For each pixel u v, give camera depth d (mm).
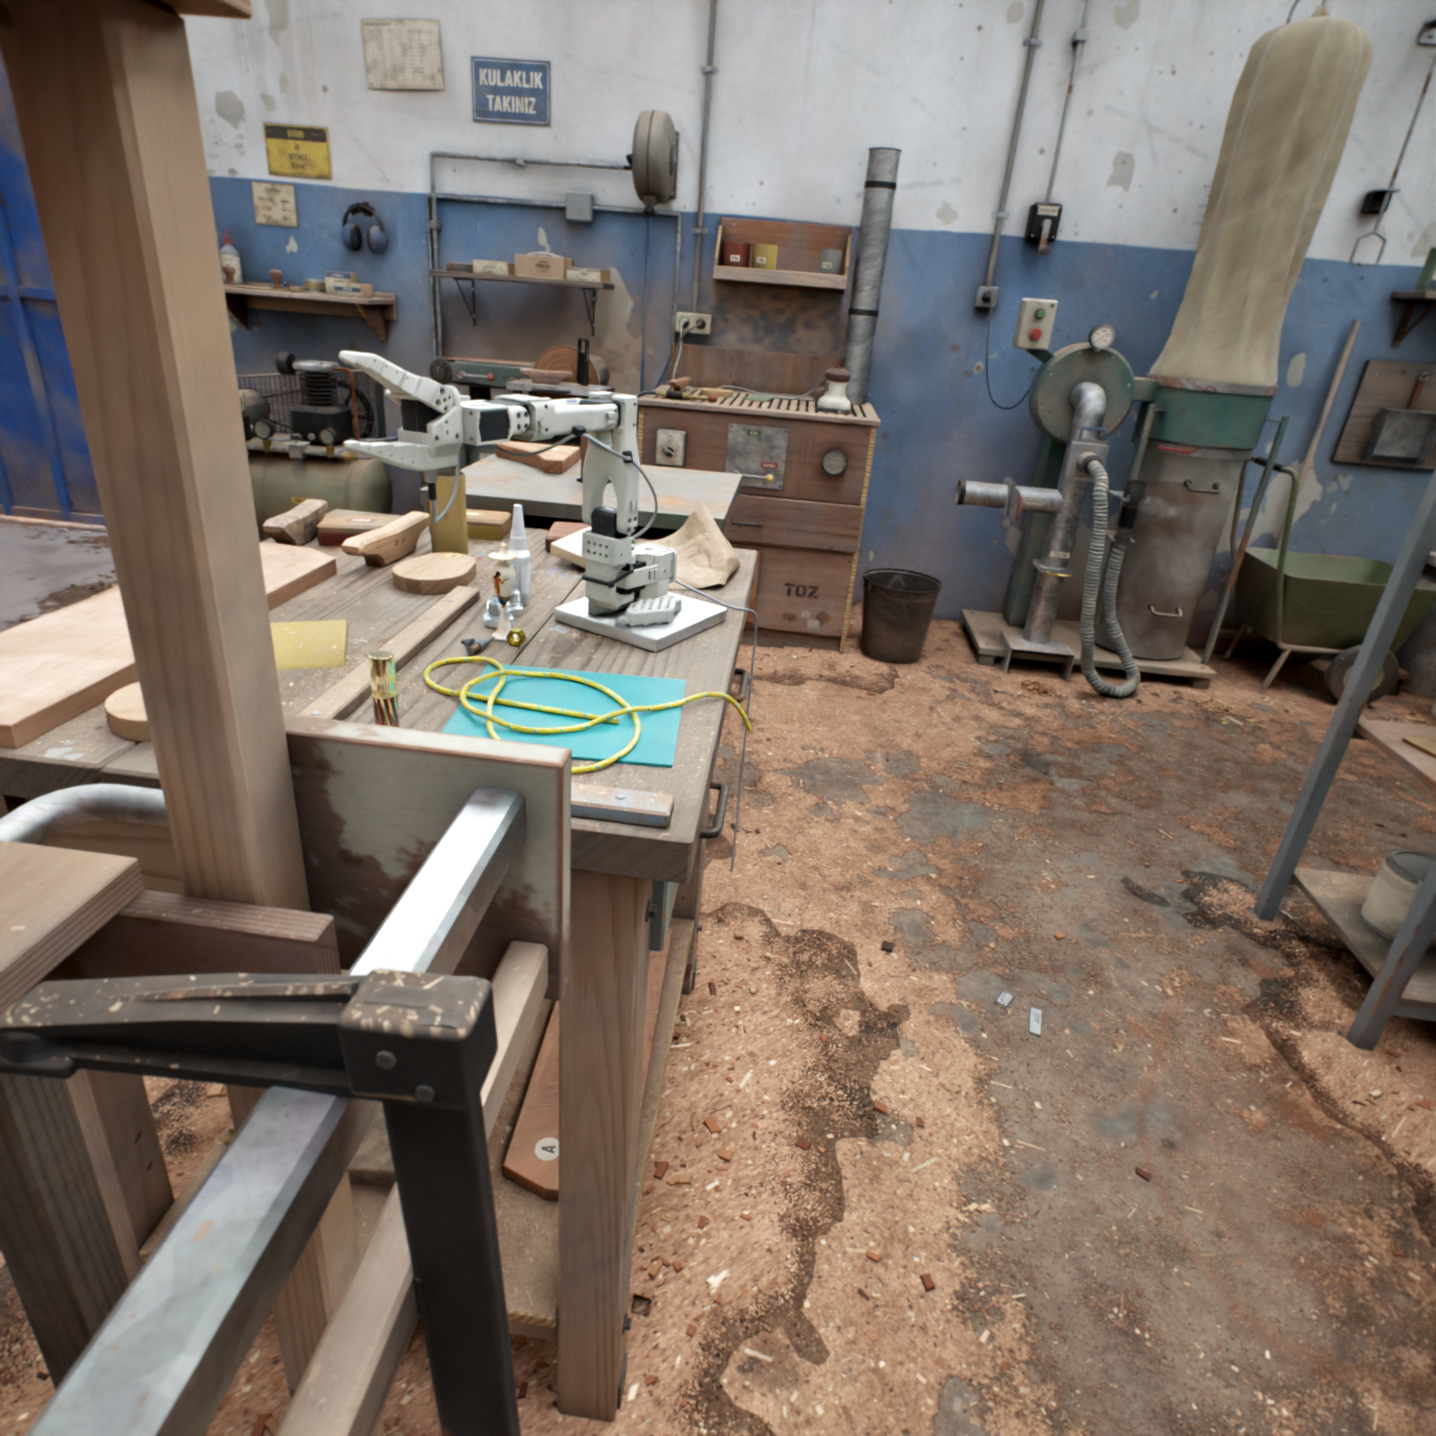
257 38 3315
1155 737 2962
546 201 3429
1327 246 3207
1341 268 3230
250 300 3685
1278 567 3186
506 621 992
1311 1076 1641
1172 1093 1579
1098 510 2929
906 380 3549
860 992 1758
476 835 375
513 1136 1151
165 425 316
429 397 701
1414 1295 1277
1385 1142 1518
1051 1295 1235
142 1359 189
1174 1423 1104
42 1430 177
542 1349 1108
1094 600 3045
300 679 864
